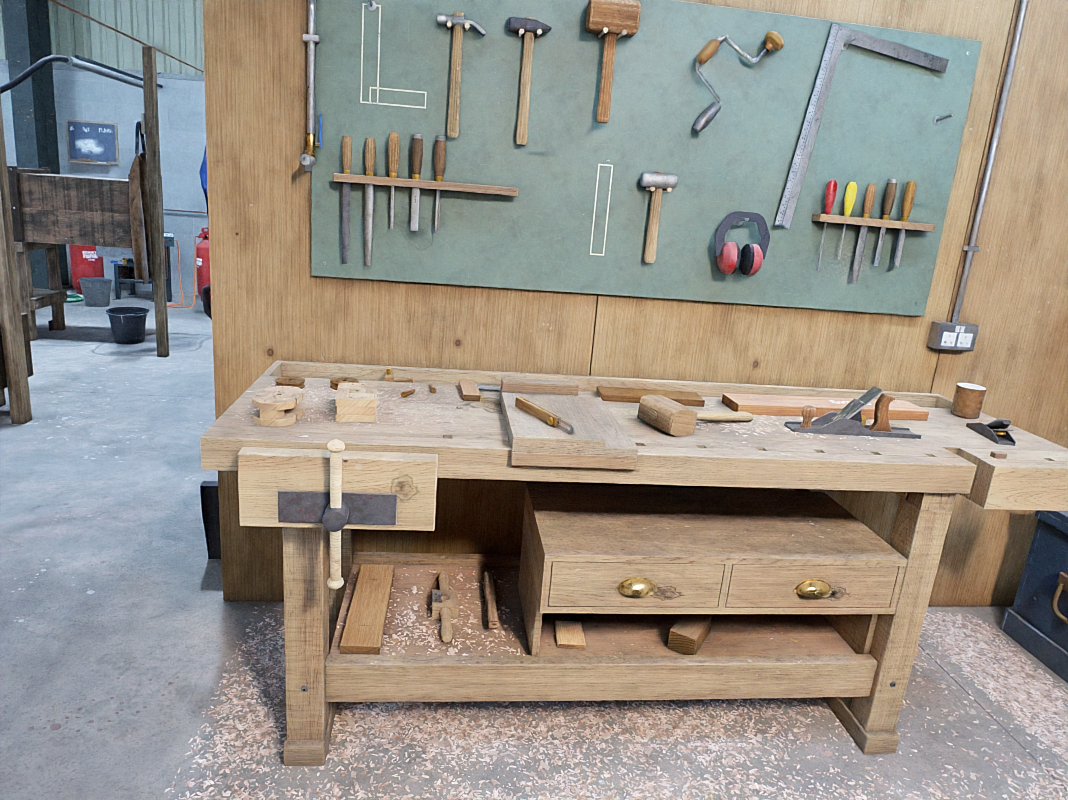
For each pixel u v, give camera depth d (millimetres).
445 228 2188
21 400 3887
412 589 2162
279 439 1554
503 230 2208
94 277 7402
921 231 2355
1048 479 1794
